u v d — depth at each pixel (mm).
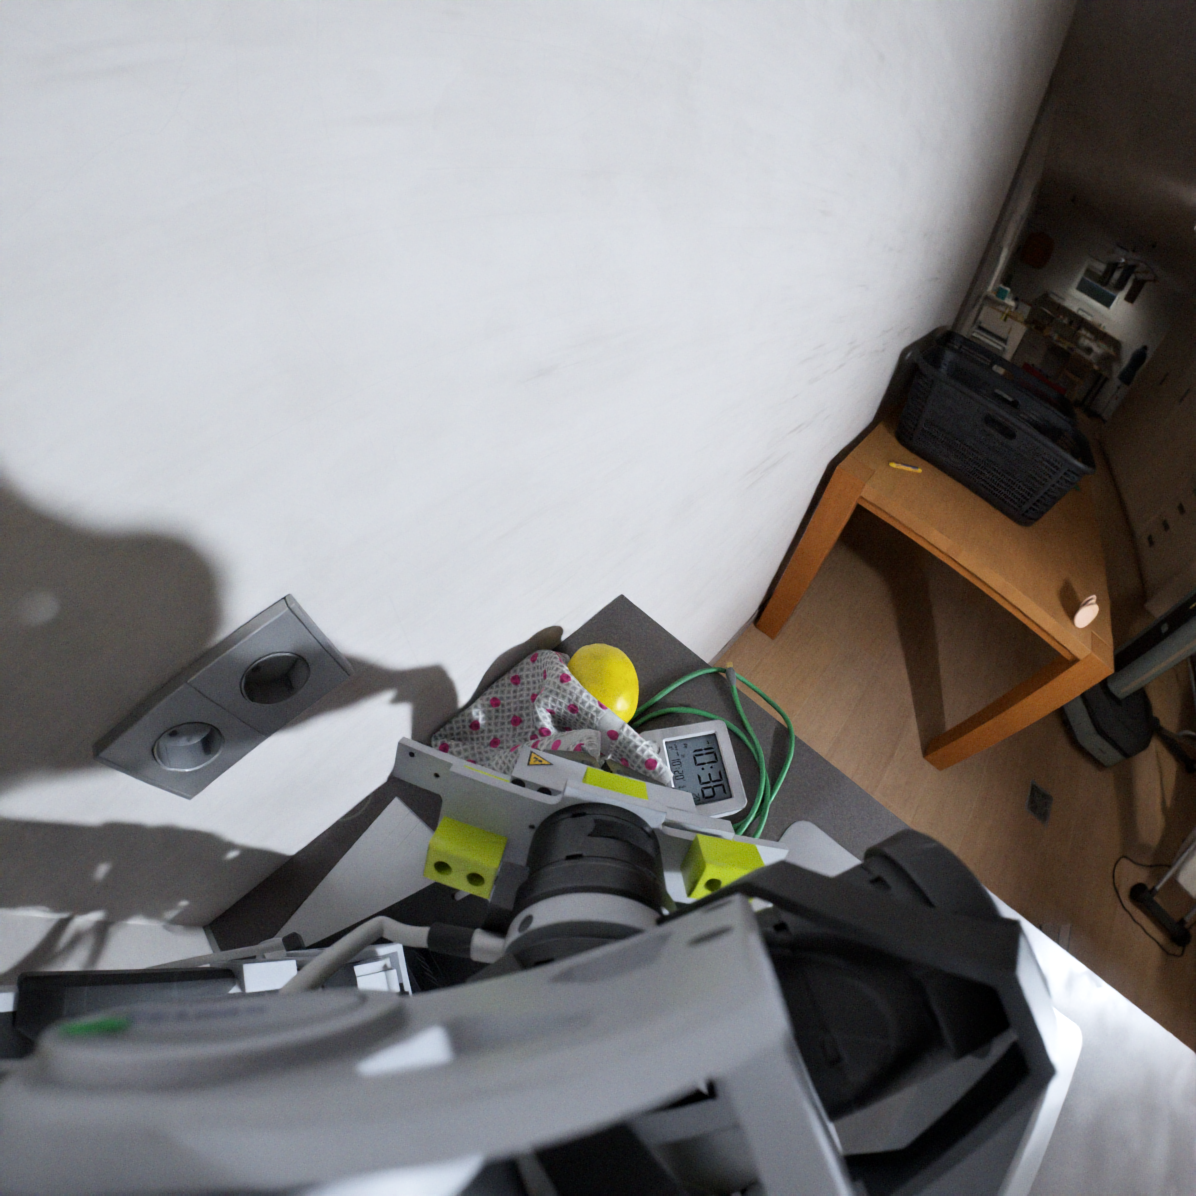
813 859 356
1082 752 1313
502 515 297
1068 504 1122
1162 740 1326
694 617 902
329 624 229
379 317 153
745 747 428
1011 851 1085
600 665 397
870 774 1281
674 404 374
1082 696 1297
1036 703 890
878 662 1561
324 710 260
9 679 80
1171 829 1033
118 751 130
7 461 61
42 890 103
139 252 68
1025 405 1013
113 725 131
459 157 127
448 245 153
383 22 69
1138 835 1046
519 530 321
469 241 159
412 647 301
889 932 53
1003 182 949
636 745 352
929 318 1103
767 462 669
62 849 114
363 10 62
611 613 519
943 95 327
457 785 161
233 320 108
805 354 525
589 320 244
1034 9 304
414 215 133
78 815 121
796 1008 60
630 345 285
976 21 245
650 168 192
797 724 1387
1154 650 1019
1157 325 3345
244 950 167
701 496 548
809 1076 50
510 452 267
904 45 220
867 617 1697
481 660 386
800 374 554
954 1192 151
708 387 398
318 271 121
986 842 1115
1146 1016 192
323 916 276
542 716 378
